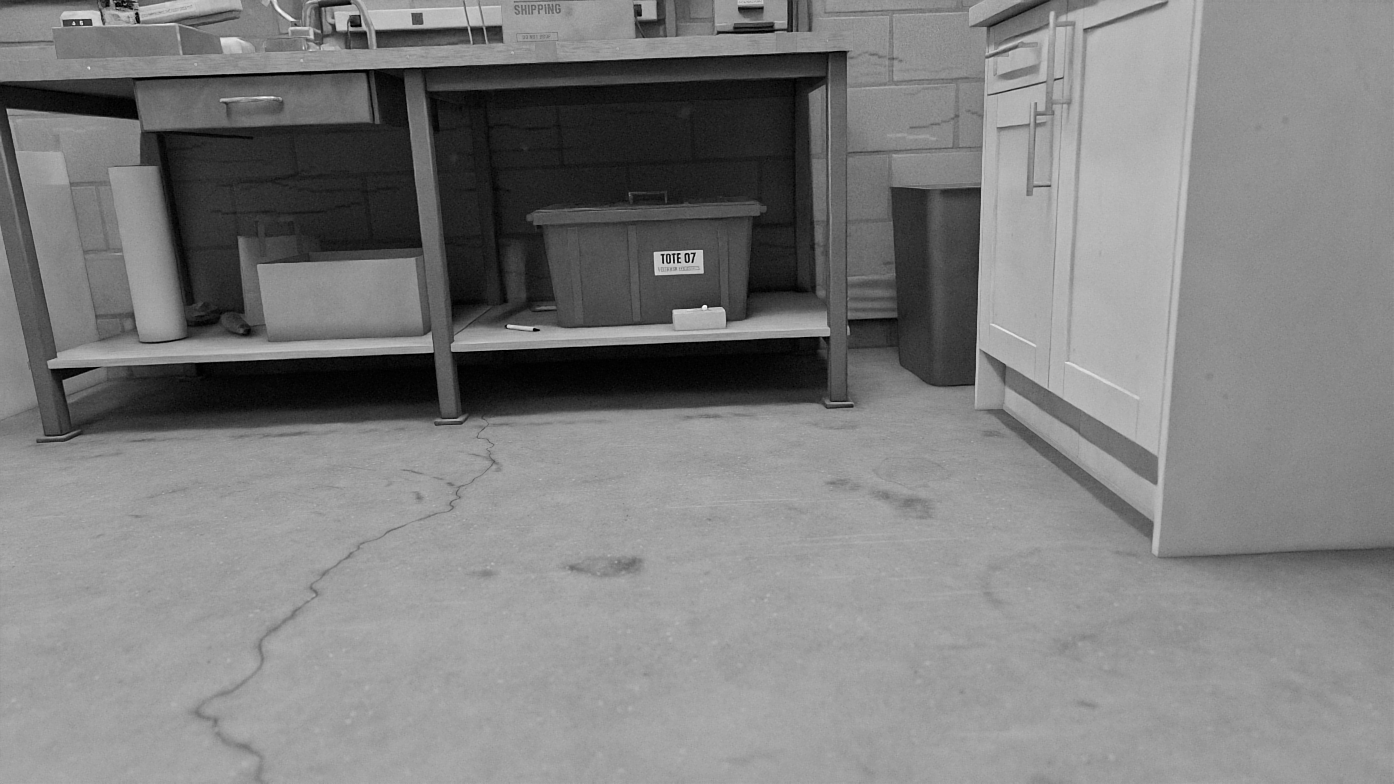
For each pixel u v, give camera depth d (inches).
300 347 92.04
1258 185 50.83
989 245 83.77
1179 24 50.92
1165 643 46.16
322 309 95.08
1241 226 51.33
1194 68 49.62
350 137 113.61
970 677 43.82
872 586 53.51
